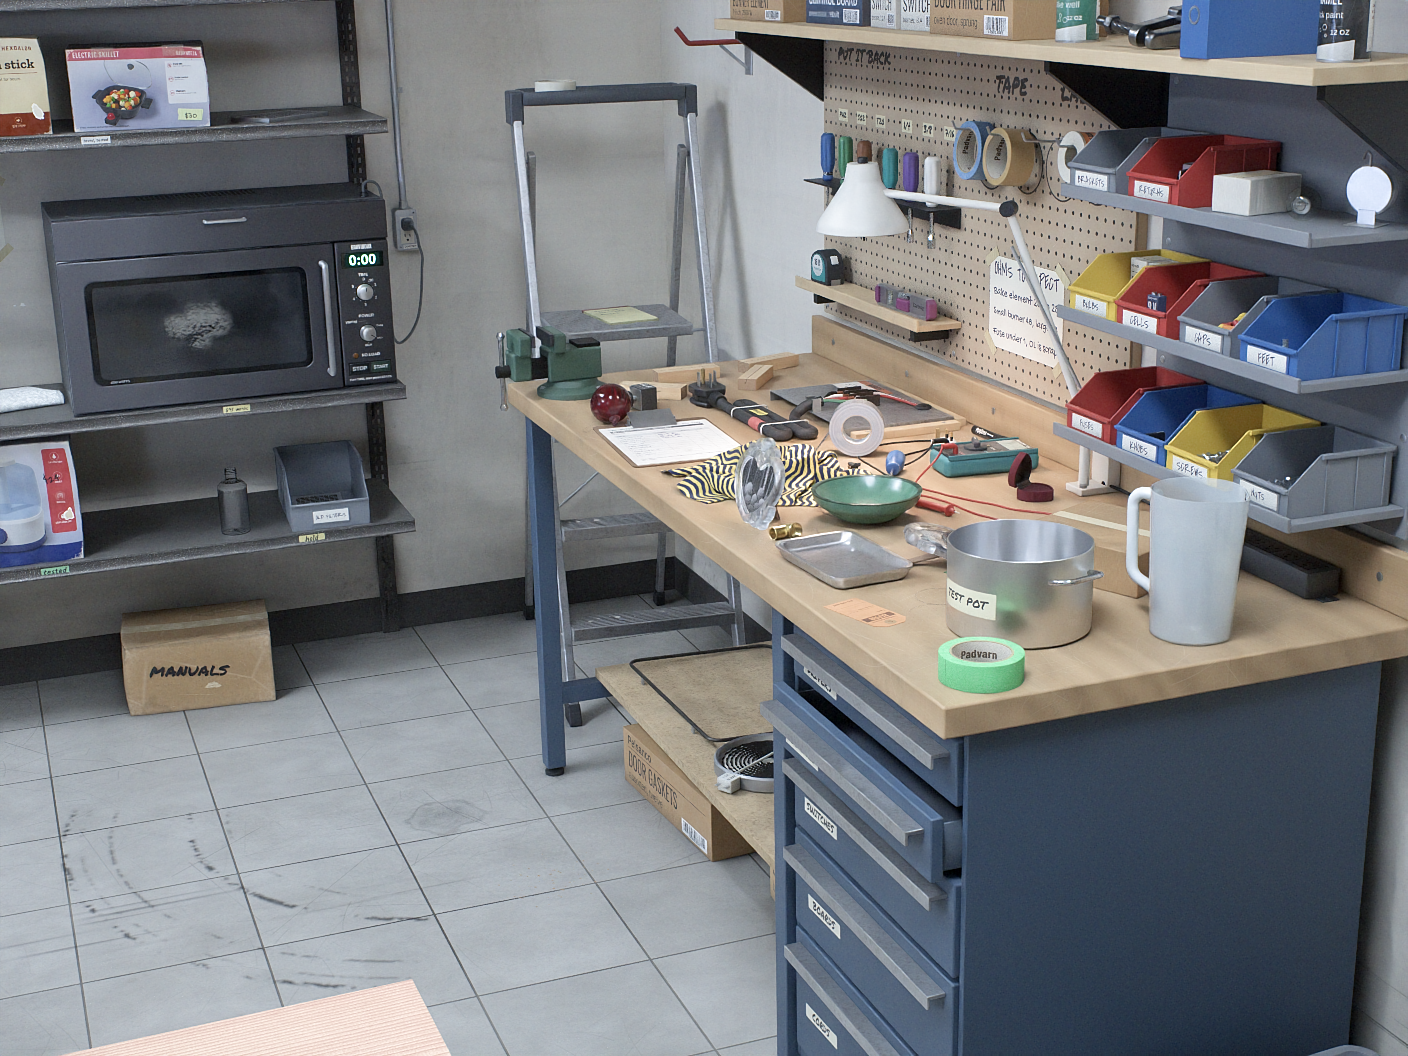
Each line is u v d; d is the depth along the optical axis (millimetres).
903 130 3846
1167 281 2905
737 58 4584
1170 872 2586
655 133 5211
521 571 5415
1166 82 3021
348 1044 1864
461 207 5074
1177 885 2596
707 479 3281
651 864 3939
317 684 4938
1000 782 2443
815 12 3739
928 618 2668
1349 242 2470
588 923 3708
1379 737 2754
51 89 4637
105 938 3692
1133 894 2573
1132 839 2546
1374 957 2827
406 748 4533
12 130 4246
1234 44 2509
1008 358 3567
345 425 5120
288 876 3922
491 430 5271
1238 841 2614
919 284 3865
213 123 4458
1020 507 3172
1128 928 2586
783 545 2949
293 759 4486
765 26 3833
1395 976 2788
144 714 4764
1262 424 2858
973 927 2490
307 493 4997
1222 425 2834
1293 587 2730
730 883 3852
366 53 4880
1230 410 2832
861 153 3930
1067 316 3010
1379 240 2486
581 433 3710
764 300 4700
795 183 4436
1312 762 2624
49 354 4800
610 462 3517
